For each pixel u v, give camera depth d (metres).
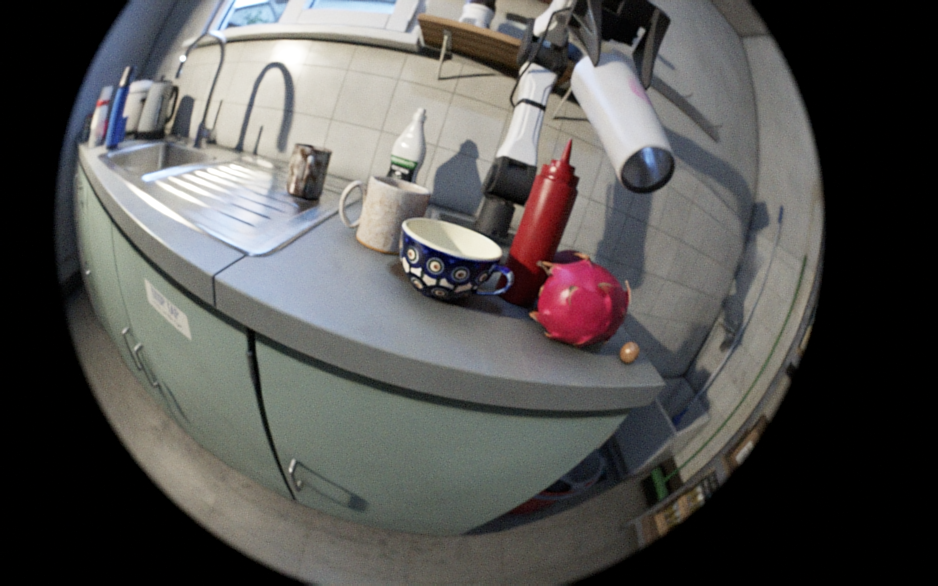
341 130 0.790
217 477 0.352
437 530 0.401
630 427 0.868
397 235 0.396
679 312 0.895
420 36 0.726
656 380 0.236
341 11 0.723
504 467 0.286
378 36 0.657
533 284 0.353
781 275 0.426
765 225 0.641
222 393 0.282
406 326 0.257
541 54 0.491
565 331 0.269
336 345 0.220
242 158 0.690
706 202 0.784
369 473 0.302
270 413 0.279
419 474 0.295
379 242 0.395
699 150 0.748
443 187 0.819
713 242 0.819
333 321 0.229
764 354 0.379
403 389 0.250
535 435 0.266
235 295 0.215
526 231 0.349
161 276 0.241
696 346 0.945
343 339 0.218
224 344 0.254
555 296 0.278
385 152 0.802
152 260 0.217
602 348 0.298
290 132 0.794
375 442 0.276
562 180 0.326
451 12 0.702
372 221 0.393
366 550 0.332
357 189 0.718
